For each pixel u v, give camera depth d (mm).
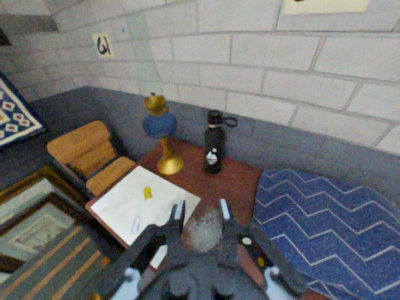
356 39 264
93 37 669
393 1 214
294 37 315
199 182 536
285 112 431
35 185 908
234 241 102
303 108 396
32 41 721
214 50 429
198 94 563
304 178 427
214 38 407
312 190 397
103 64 764
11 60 679
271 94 422
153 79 637
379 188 404
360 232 296
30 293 637
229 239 104
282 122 455
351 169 419
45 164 951
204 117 620
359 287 227
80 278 696
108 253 871
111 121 1178
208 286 78
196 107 609
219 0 343
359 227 304
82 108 1058
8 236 810
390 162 351
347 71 300
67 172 1096
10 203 815
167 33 470
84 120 1098
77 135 887
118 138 1325
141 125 944
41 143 898
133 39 557
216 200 476
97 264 748
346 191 378
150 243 119
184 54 488
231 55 413
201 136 702
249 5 320
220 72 463
